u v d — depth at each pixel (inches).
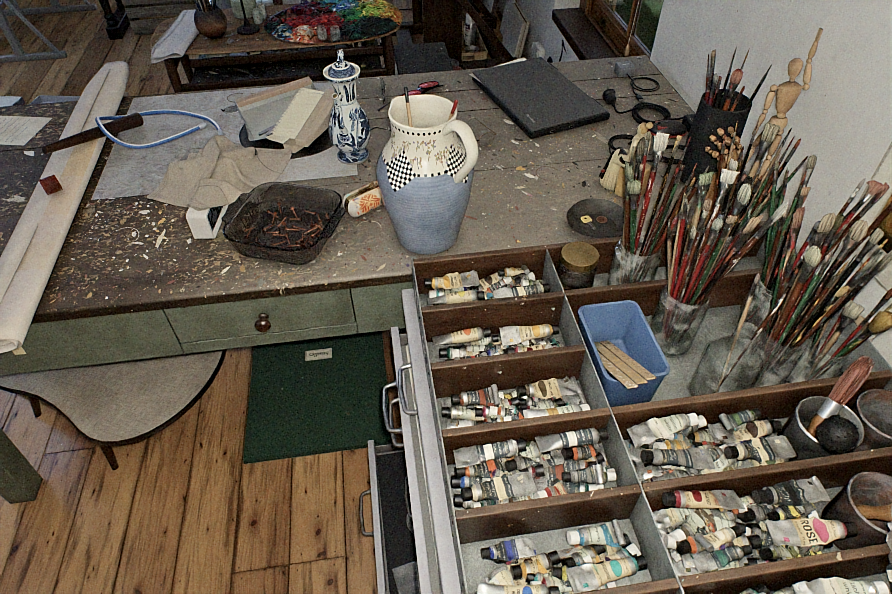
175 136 66.46
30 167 63.43
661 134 42.60
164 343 54.75
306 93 67.33
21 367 54.30
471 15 130.70
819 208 53.96
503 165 62.59
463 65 136.85
